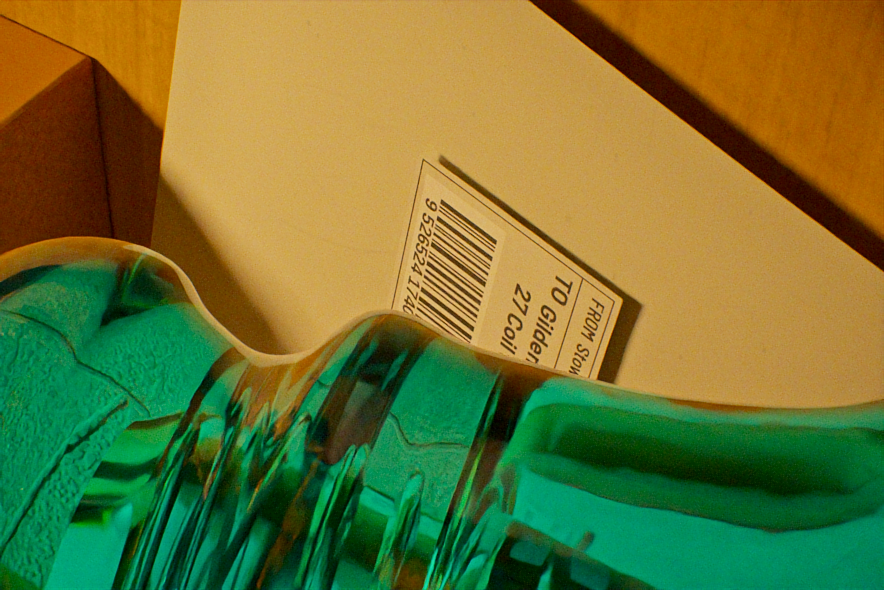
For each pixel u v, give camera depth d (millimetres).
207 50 398
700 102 329
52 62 442
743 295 325
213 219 427
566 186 339
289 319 420
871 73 301
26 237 441
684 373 343
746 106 323
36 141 433
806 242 315
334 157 378
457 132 351
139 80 439
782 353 326
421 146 359
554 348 359
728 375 336
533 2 344
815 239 314
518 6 332
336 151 377
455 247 363
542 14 330
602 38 337
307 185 390
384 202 374
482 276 362
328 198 386
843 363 319
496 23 335
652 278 336
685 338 338
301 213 396
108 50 441
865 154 311
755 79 318
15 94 430
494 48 337
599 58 327
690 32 323
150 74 435
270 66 381
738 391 337
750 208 319
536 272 351
